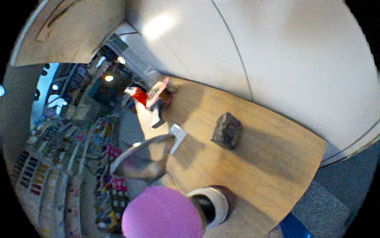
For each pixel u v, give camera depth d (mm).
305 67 71
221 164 194
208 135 247
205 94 329
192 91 378
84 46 169
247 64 157
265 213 99
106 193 1047
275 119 171
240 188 149
